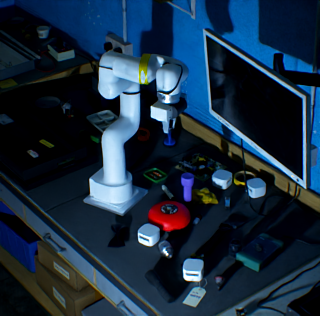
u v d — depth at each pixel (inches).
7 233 146.93
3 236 149.58
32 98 150.49
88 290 133.20
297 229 117.64
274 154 98.70
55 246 127.01
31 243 142.17
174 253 113.62
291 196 124.65
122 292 109.48
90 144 137.33
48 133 139.02
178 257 112.90
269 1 116.04
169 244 112.64
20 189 126.78
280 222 119.07
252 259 110.12
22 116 140.03
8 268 147.30
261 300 103.88
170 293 105.24
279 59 105.98
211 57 103.85
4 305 151.75
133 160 131.81
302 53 114.27
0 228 148.89
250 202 114.65
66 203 123.60
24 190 126.48
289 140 94.51
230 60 99.88
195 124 138.39
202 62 133.06
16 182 127.97
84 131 138.56
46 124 137.72
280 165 98.19
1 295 154.05
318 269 109.04
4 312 150.17
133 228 118.39
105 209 121.99
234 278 109.11
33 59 153.81
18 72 152.93
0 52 160.88
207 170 129.38
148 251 114.05
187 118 139.65
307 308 92.80
